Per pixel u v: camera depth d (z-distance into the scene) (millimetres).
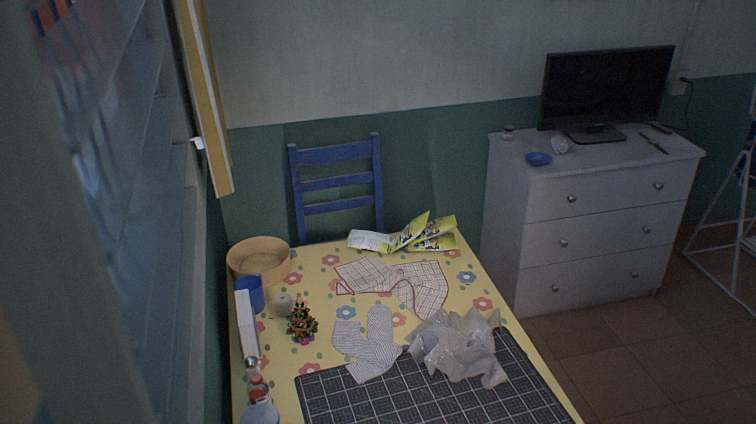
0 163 396
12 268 391
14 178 415
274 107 2343
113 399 575
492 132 2650
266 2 2133
